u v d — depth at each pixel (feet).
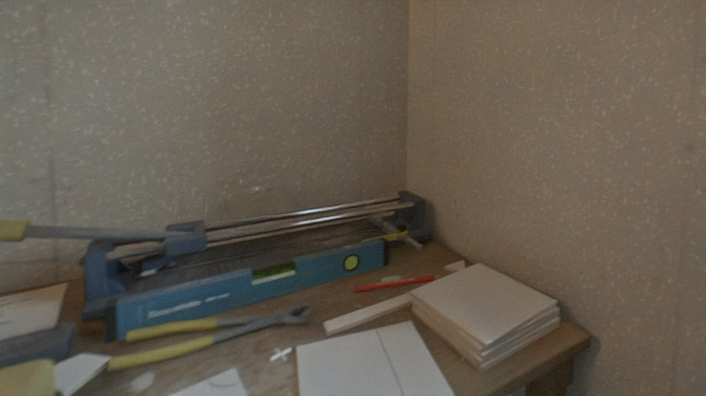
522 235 2.126
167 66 2.246
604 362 1.722
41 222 1.994
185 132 2.320
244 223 2.279
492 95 2.305
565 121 1.868
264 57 2.536
